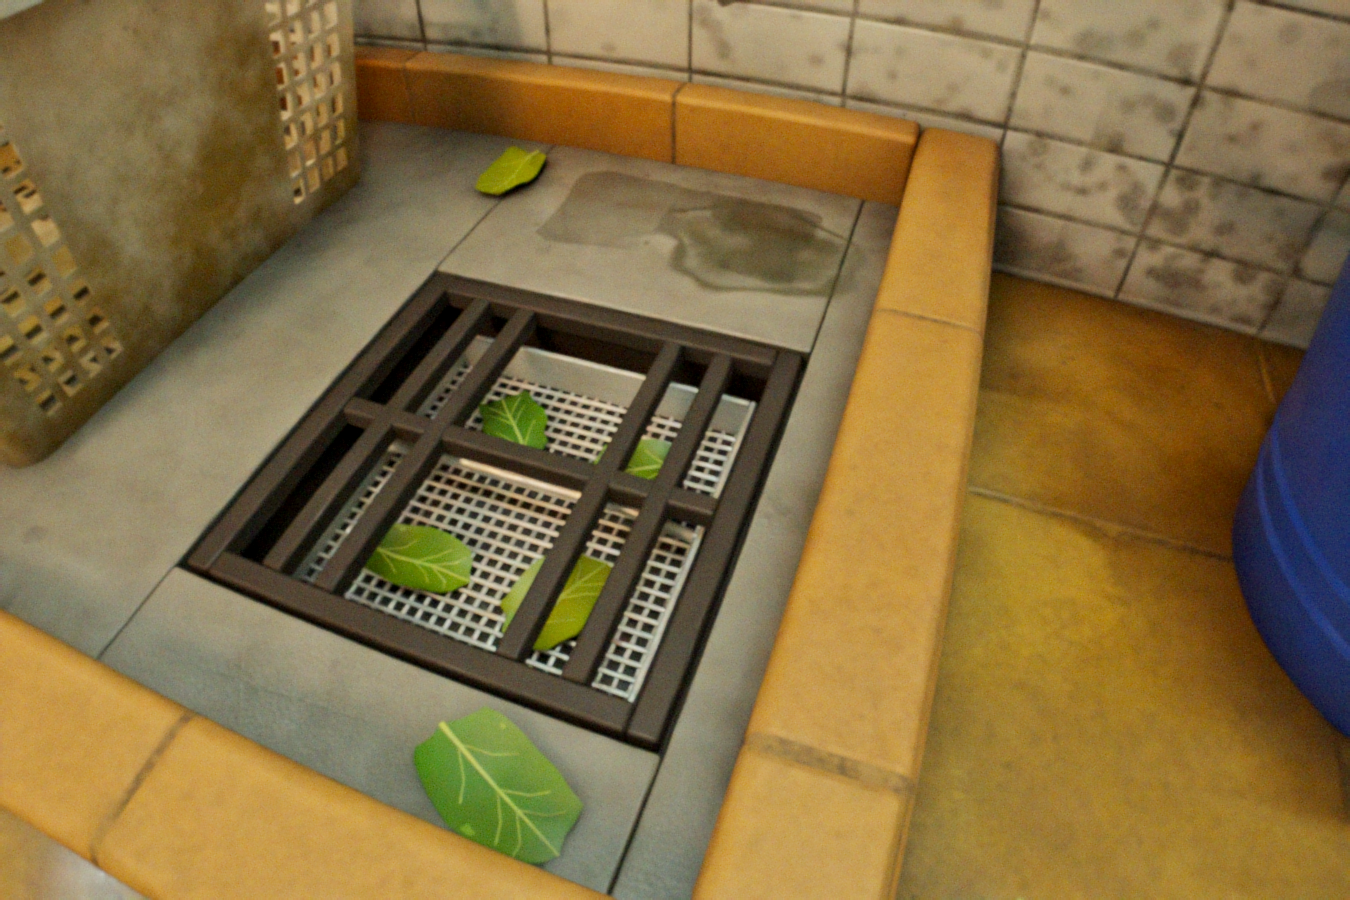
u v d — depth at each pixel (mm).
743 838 199
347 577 312
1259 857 272
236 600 298
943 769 304
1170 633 342
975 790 298
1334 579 284
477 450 356
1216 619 346
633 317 416
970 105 462
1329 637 293
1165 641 340
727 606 299
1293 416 319
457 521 384
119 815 197
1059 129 451
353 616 295
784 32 471
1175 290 490
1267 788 291
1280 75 383
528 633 292
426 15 541
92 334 351
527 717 269
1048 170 471
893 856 196
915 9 435
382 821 201
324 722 266
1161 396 449
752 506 347
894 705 224
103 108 314
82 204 322
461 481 401
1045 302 509
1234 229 448
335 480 341
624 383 423
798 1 455
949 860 280
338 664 281
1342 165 399
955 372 319
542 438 411
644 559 318
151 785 204
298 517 327
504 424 418
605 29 508
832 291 429
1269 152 412
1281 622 322
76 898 263
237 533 322
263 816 200
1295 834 277
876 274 441
